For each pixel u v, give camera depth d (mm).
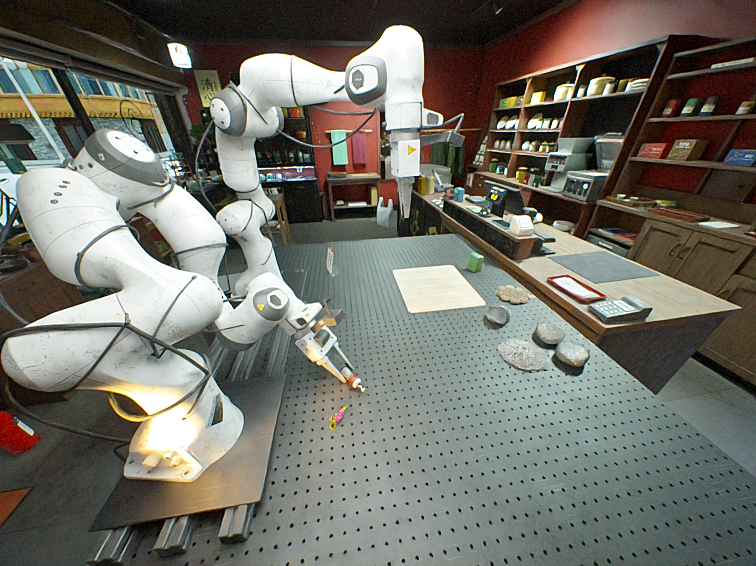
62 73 2333
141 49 3043
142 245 2443
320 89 669
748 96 1720
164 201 543
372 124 4661
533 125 3325
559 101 2826
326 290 1184
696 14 1916
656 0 2131
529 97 3307
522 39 3564
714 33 1839
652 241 2051
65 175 409
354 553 445
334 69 4170
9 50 1901
